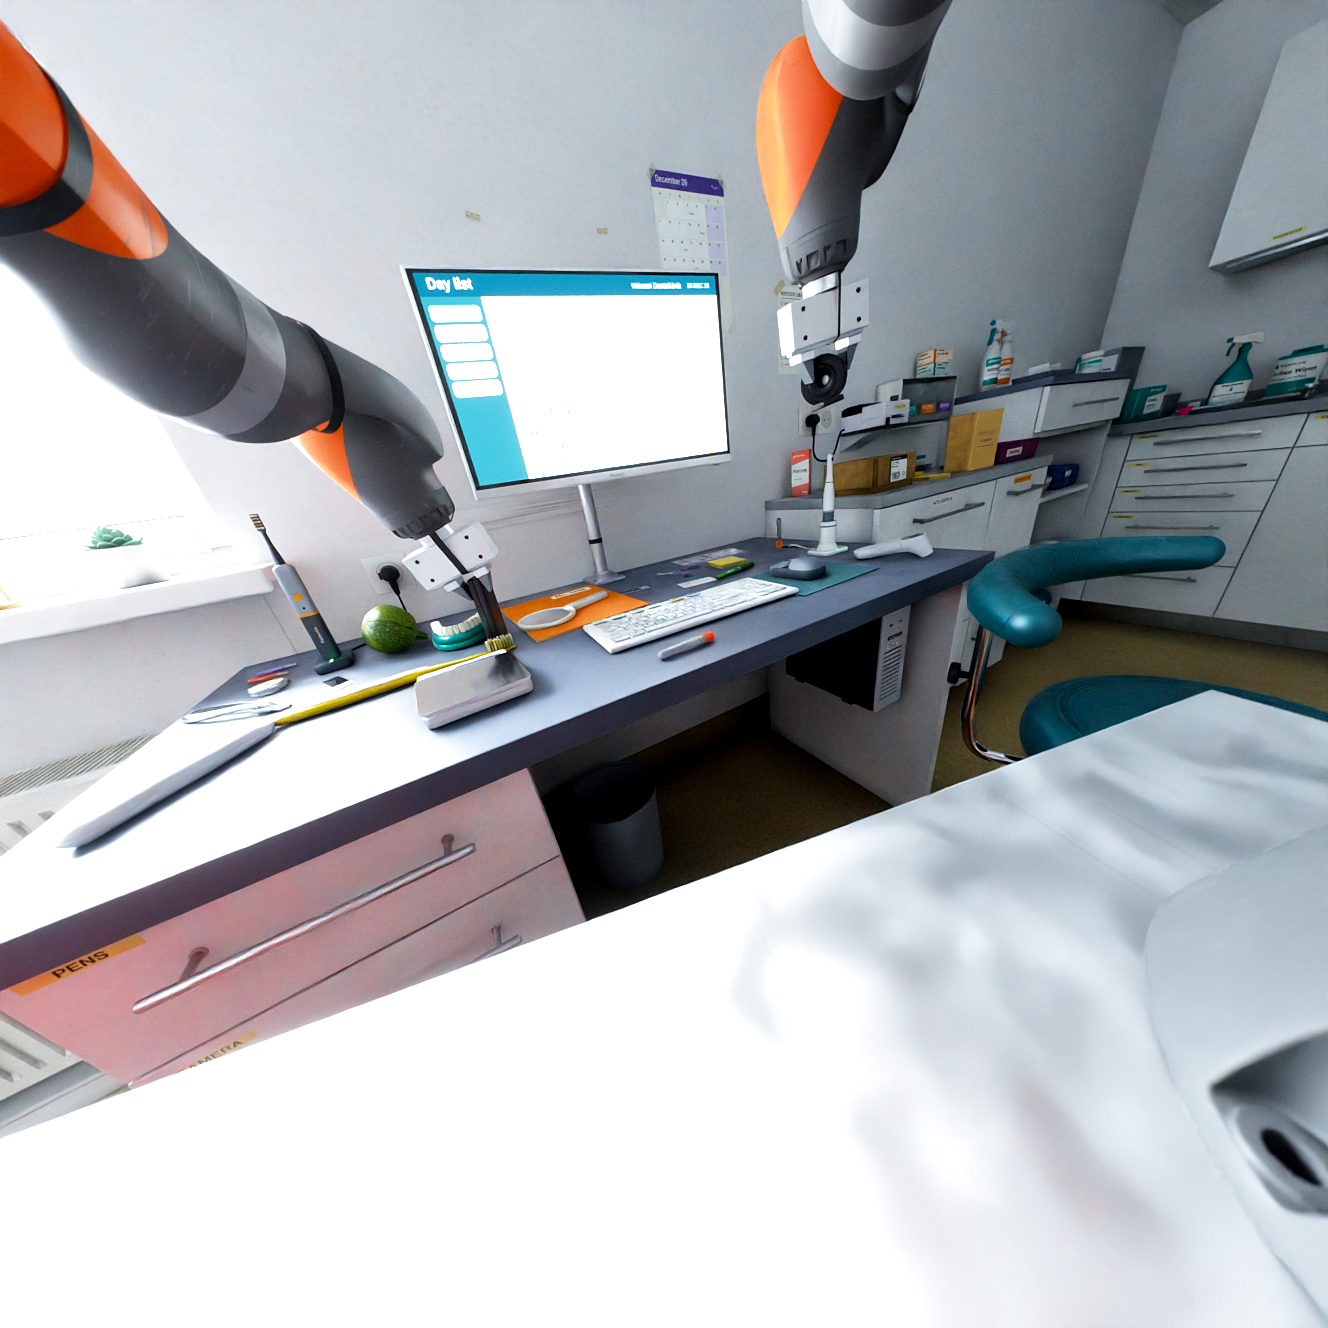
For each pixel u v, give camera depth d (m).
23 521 0.771
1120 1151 0.125
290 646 0.851
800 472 1.284
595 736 0.460
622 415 0.749
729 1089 0.151
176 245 0.274
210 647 0.791
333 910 0.370
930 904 0.200
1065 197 1.593
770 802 1.255
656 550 1.200
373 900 0.382
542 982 0.194
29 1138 0.168
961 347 1.570
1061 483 1.739
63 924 0.287
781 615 0.633
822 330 0.584
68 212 0.215
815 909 0.206
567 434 0.724
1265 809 0.219
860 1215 0.122
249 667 0.815
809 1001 0.171
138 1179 0.152
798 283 0.577
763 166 0.510
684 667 0.512
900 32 0.329
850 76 0.363
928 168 1.246
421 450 0.526
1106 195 1.714
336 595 0.862
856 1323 0.107
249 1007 0.392
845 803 1.208
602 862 1.011
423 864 0.434
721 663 0.521
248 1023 0.396
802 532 1.238
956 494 1.142
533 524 1.010
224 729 0.548
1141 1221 0.114
